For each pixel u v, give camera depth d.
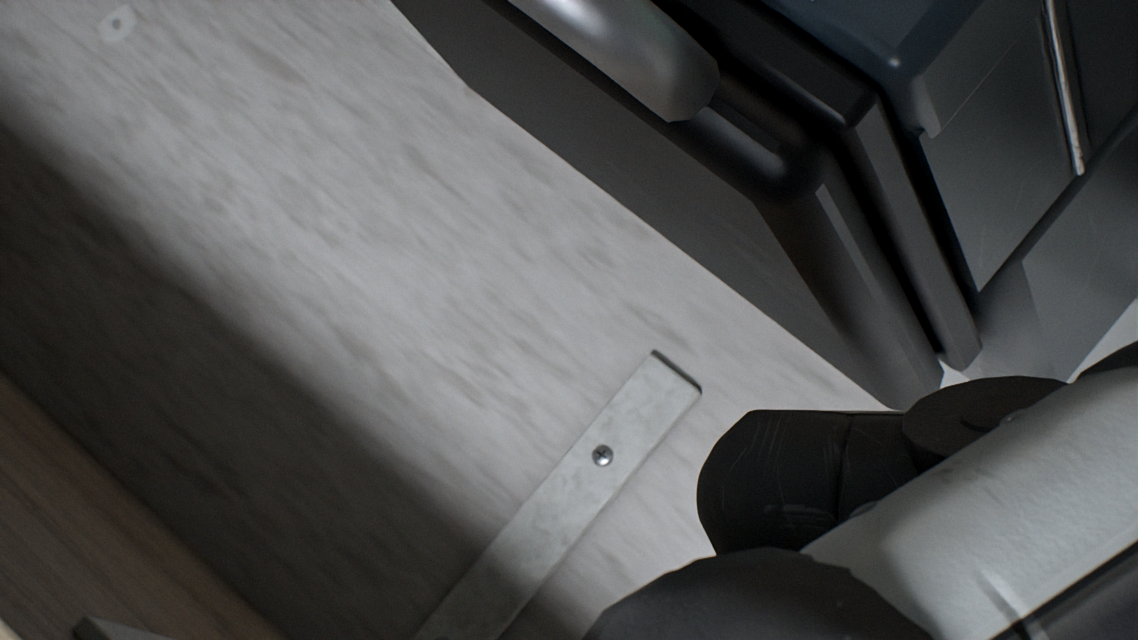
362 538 0.819
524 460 0.809
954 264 0.434
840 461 0.226
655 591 0.147
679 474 0.791
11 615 0.570
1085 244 0.482
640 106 0.351
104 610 0.646
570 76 0.370
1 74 0.917
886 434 0.225
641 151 0.392
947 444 0.219
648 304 0.810
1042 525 0.149
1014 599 0.145
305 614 0.818
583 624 0.787
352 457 0.829
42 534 0.675
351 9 0.877
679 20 0.352
